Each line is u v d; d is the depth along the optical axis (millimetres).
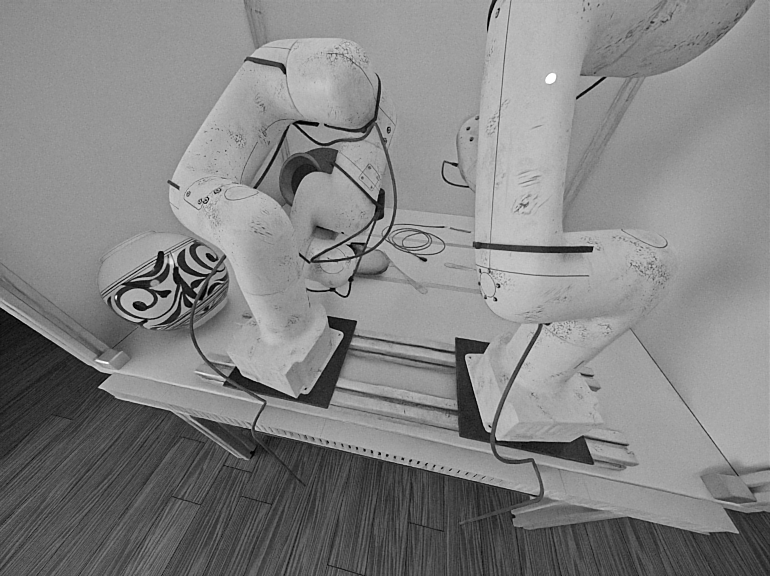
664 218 521
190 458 939
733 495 318
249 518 820
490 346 366
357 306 588
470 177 399
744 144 406
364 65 264
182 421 1035
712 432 392
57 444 960
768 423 335
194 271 435
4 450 940
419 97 757
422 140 832
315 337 369
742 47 429
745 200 394
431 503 862
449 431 375
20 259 354
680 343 456
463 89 725
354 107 280
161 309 412
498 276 194
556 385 305
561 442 340
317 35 706
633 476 352
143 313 407
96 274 442
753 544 809
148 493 859
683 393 439
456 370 420
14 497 841
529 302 186
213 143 292
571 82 142
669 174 524
